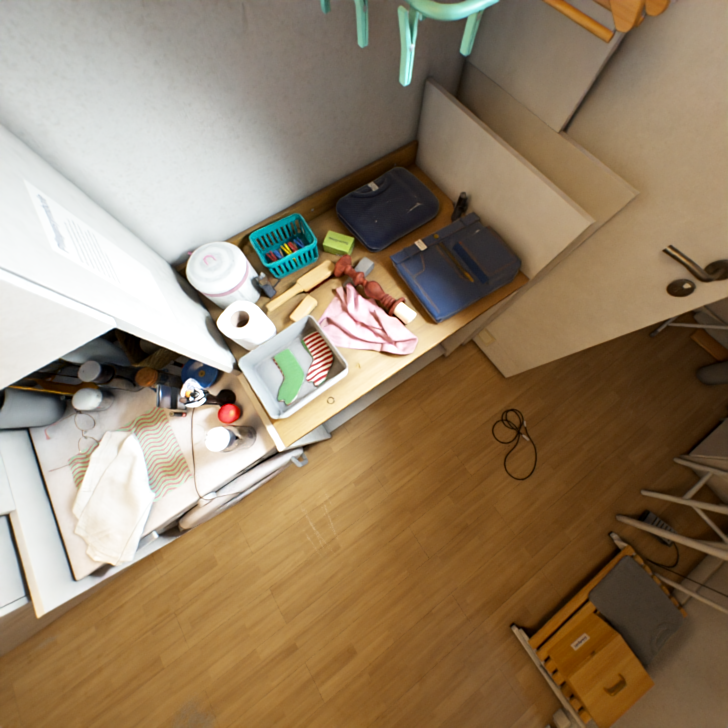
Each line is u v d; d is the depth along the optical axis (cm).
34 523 62.1
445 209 85.6
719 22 43.5
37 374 75.2
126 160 49.4
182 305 60.7
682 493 140.9
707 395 155.1
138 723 117.8
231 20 43.0
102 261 40.6
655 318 75.0
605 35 32.5
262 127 57.8
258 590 131.0
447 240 77.3
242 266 65.9
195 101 48.3
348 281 77.6
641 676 101.7
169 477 67.2
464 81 75.8
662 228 63.3
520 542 135.5
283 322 75.2
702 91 48.4
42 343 30.8
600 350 163.4
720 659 102.3
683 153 54.3
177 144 51.8
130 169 50.8
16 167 35.3
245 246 78.5
